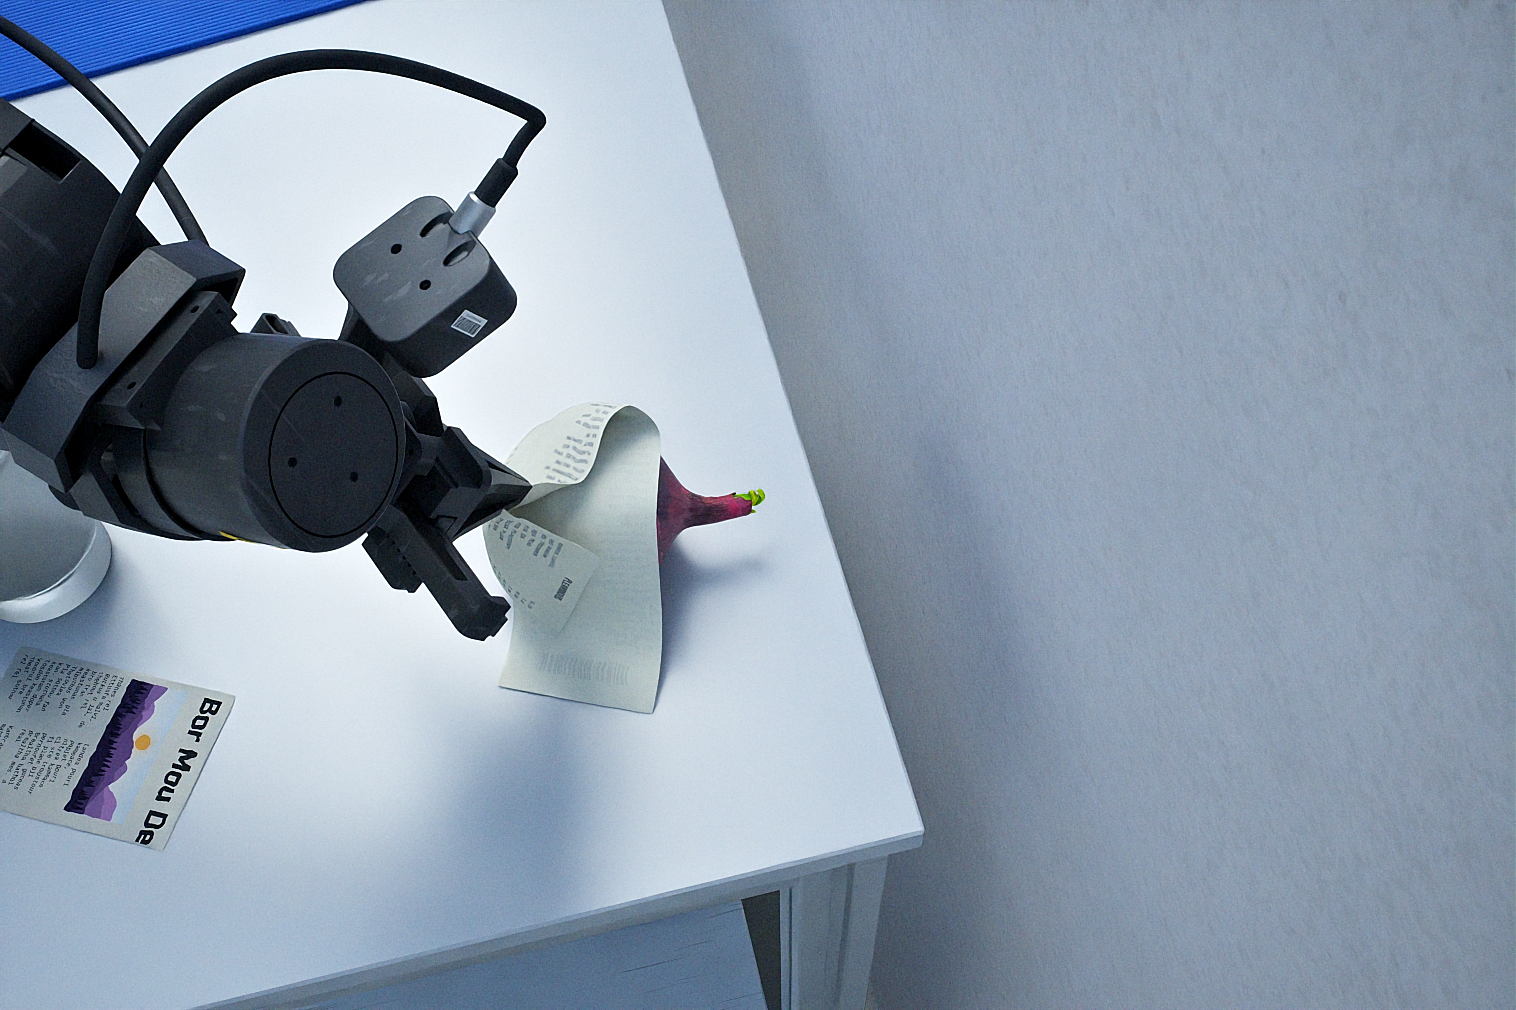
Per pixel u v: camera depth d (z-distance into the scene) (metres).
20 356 0.418
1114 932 0.625
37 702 0.686
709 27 1.162
